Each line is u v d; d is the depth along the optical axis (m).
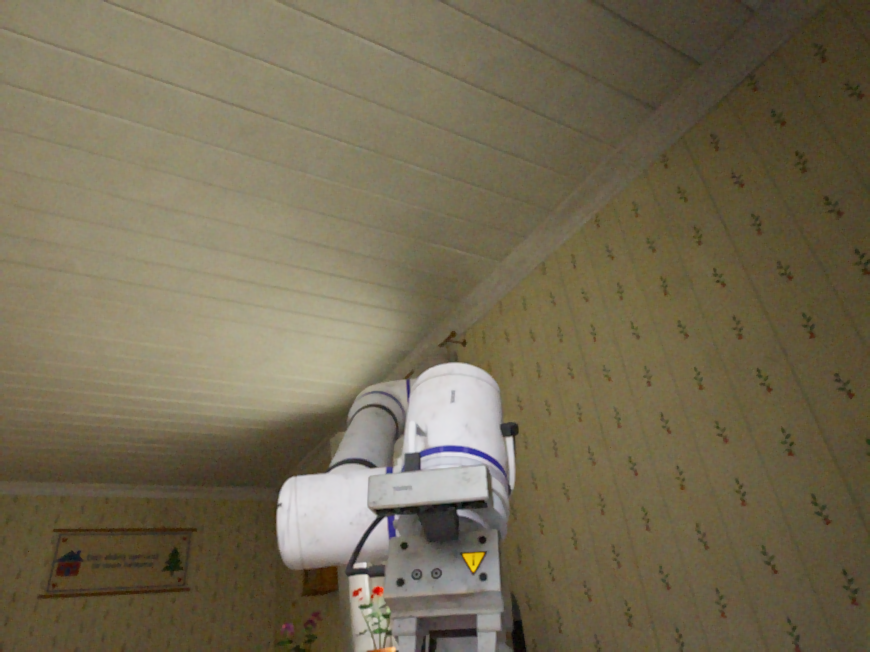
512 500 1.812
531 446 1.773
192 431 3.131
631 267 1.524
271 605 4.020
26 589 3.410
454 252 1.904
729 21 1.249
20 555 3.476
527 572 1.689
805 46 1.188
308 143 1.434
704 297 1.305
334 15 1.150
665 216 1.449
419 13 1.164
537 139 1.498
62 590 3.487
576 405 1.624
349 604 2.594
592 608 1.444
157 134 1.364
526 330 1.900
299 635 3.445
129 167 1.445
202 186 1.528
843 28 1.123
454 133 1.458
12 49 1.145
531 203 1.722
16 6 1.073
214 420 3.018
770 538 1.083
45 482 3.667
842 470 0.994
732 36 1.275
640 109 1.443
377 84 1.302
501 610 0.389
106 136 1.354
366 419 0.913
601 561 1.444
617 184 1.605
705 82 1.360
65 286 1.858
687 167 1.413
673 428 1.320
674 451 1.307
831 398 1.030
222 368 2.494
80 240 1.669
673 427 1.320
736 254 1.251
